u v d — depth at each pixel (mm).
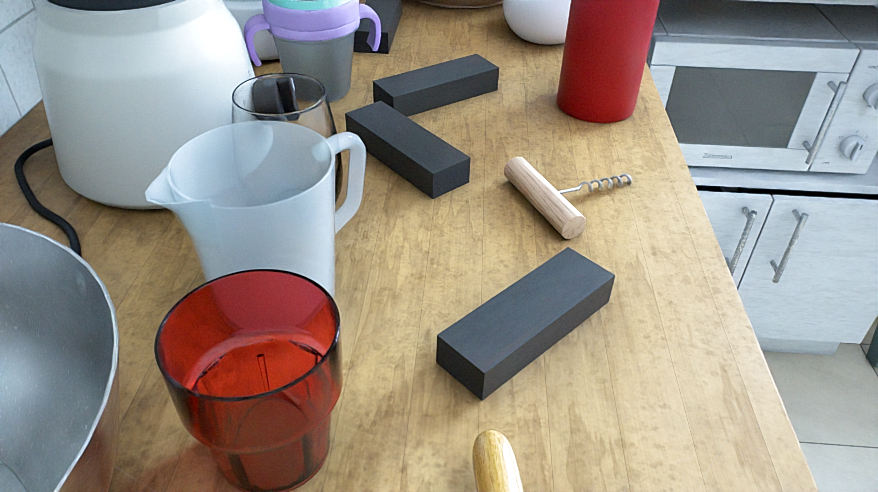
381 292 472
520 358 411
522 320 419
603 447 380
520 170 557
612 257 507
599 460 374
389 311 458
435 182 549
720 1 1326
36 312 363
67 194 552
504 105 686
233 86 523
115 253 497
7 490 347
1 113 616
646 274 493
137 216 532
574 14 621
